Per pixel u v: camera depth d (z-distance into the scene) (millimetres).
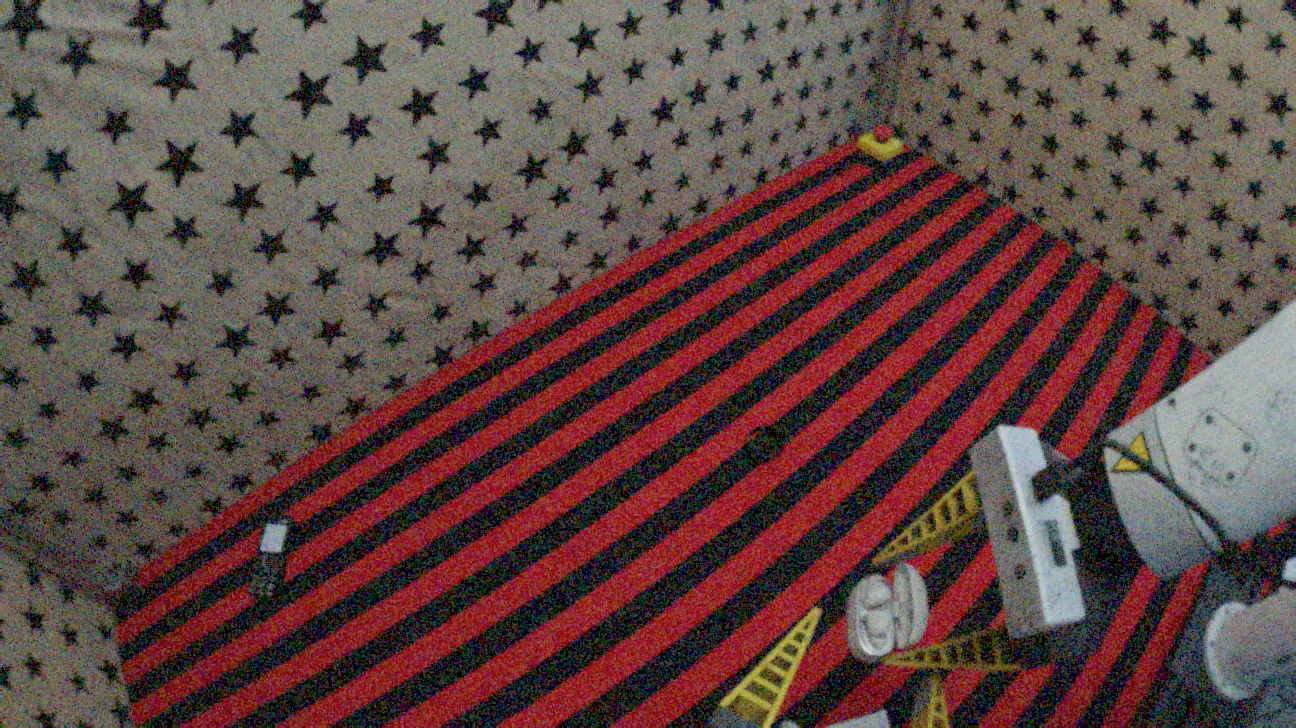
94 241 378
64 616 450
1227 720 342
